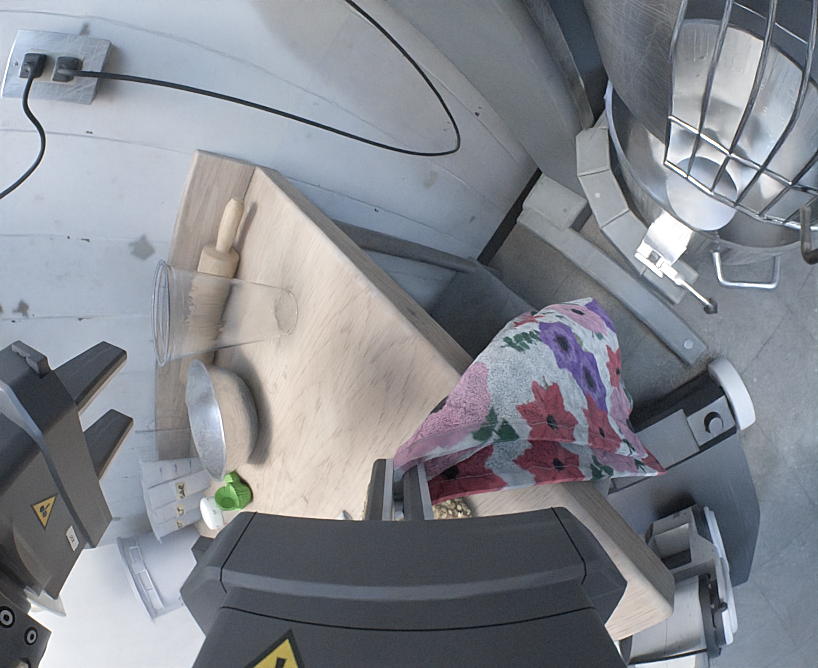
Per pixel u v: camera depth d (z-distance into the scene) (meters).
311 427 0.324
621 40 0.137
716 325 0.652
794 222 0.134
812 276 0.429
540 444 0.188
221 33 0.251
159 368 0.506
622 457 0.219
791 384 0.489
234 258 0.410
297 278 0.328
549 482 0.168
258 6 0.249
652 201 0.334
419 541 0.069
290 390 0.346
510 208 0.946
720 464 0.528
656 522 0.557
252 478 0.442
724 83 0.284
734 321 0.614
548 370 0.214
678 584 0.287
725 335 0.634
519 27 0.245
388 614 0.050
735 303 0.610
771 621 0.357
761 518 0.506
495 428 0.159
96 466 0.123
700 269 0.673
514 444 0.180
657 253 0.398
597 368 0.271
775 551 0.441
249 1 0.237
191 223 0.389
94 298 0.363
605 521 0.161
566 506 0.166
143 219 0.354
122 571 0.720
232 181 0.389
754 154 0.330
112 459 0.138
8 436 0.059
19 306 0.267
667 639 0.215
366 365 0.267
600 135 0.433
